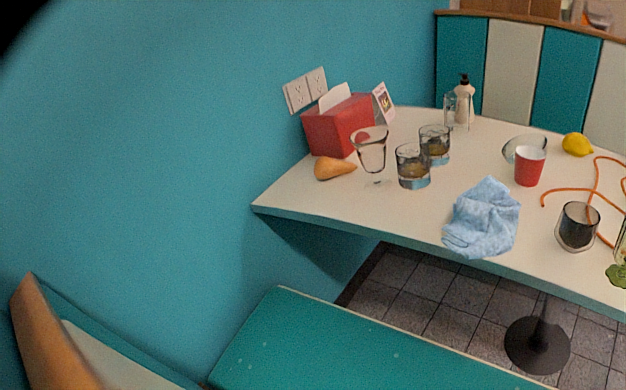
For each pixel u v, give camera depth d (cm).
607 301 61.4
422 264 164.5
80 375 17.5
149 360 55.0
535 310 151.9
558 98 117.2
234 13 39.4
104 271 45.6
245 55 50.5
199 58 40.7
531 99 122.7
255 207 78.5
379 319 150.0
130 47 24.8
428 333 146.5
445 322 149.0
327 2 58.2
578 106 116.5
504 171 81.0
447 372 83.5
